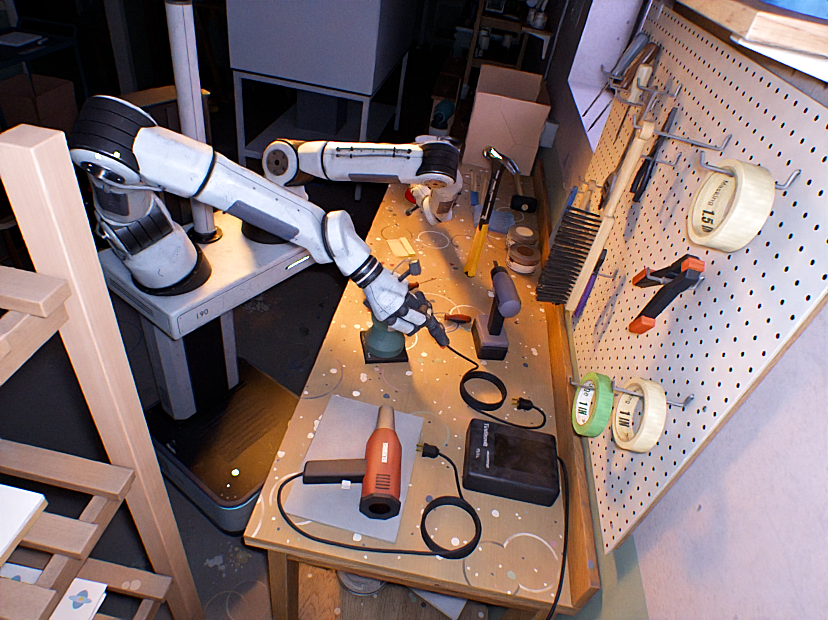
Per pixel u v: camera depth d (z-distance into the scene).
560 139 1.972
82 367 0.537
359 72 3.173
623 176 0.745
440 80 3.148
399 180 1.293
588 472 1.014
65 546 0.562
